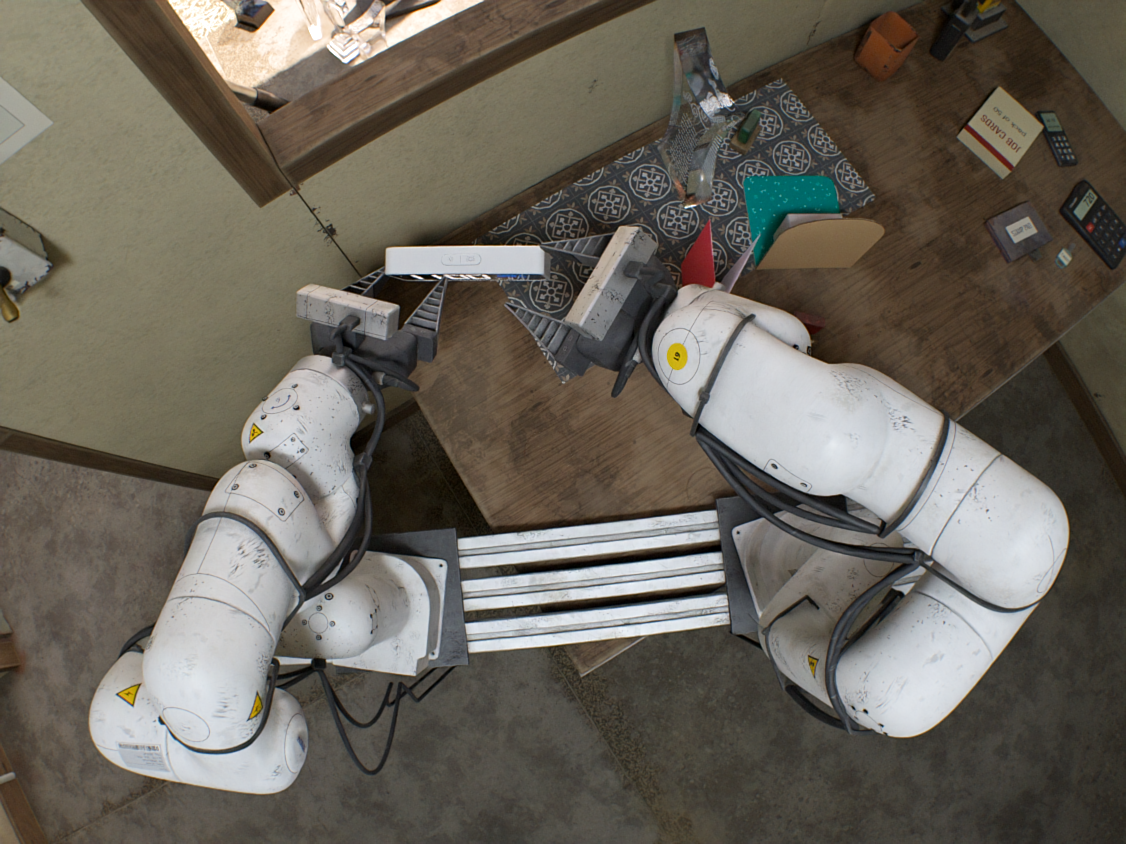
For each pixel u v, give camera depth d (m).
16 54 0.396
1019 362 0.978
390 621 0.722
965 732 1.580
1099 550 1.649
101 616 1.675
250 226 0.768
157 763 0.418
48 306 0.654
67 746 1.610
